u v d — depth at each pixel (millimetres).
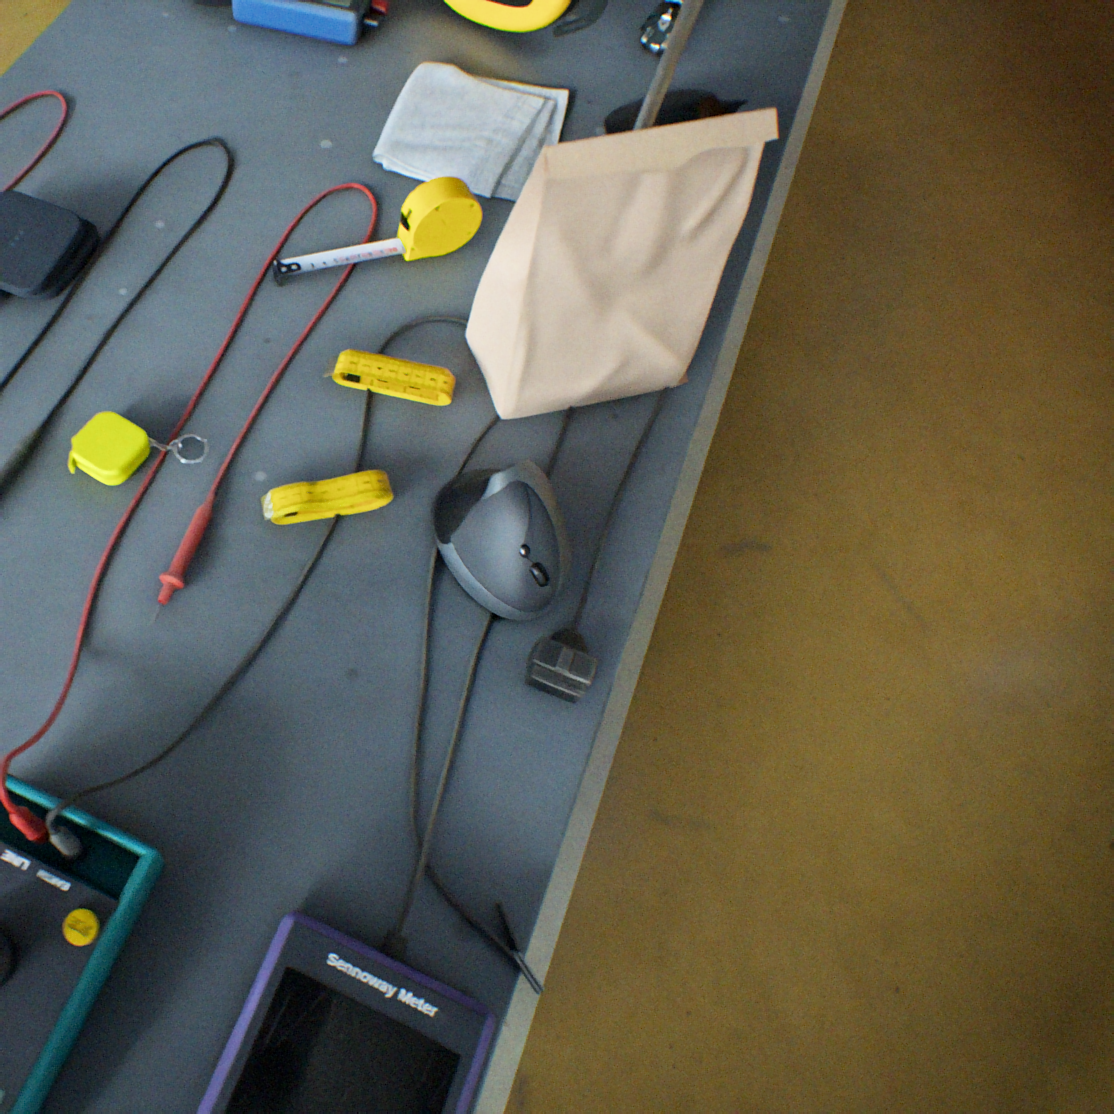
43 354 740
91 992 492
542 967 1183
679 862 1240
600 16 929
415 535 654
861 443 1547
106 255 790
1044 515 1475
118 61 913
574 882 1230
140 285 773
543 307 622
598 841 1256
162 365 732
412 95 861
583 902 1220
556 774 573
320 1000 482
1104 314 1664
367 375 696
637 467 677
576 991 1170
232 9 949
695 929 1201
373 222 796
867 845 1245
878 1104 1105
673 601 1420
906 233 1769
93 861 523
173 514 667
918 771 1289
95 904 496
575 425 695
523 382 668
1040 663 1359
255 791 572
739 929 1200
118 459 666
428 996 482
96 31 937
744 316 1680
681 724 1329
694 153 549
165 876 550
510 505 584
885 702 1337
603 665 605
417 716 589
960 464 1523
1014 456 1528
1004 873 1224
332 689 602
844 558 1447
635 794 1284
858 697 1341
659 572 1442
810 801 1274
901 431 1556
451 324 745
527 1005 1163
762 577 1435
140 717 596
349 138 852
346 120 864
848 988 1164
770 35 908
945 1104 1104
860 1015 1150
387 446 691
